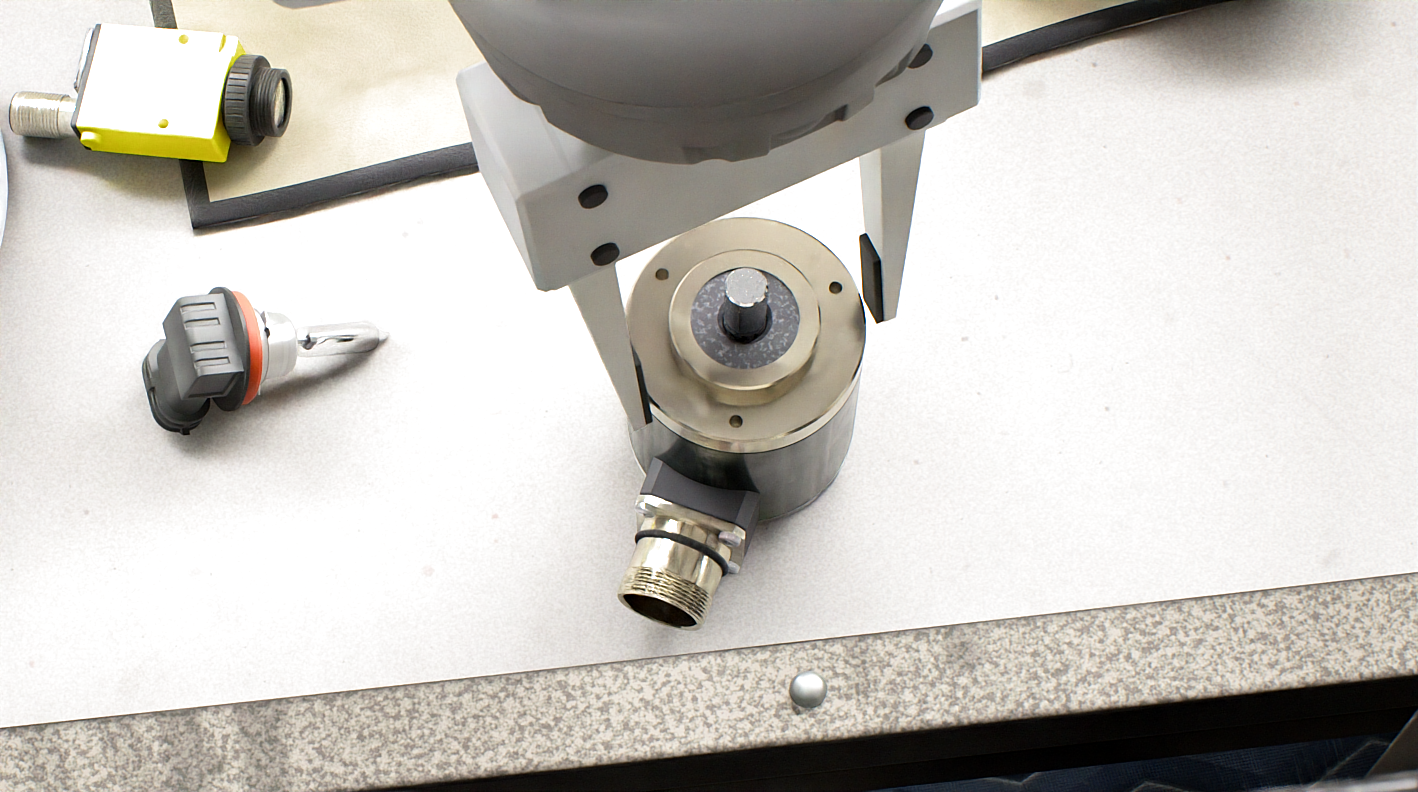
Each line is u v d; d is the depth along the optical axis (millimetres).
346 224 887
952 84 685
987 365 858
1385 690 799
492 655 846
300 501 864
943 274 867
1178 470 844
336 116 894
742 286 775
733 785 838
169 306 884
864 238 774
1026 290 863
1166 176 869
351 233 886
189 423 865
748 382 788
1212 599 800
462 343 873
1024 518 844
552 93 604
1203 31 881
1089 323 859
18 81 909
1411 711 829
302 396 873
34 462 874
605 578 850
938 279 866
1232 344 853
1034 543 842
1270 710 807
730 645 841
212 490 867
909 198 746
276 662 851
